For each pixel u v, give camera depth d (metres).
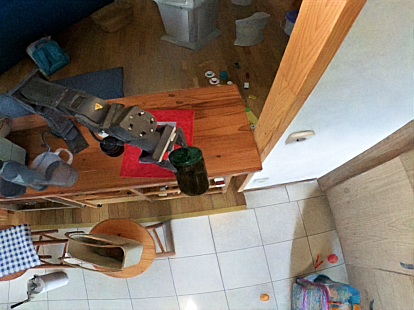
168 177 0.848
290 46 0.471
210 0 1.823
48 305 1.271
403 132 0.844
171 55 2.245
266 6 2.708
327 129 0.756
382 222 1.003
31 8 1.814
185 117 0.955
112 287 1.362
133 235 0.987
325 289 1.072
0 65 1.938
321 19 0.333
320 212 1.621
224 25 2.479
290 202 1.653
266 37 2.400
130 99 0.995
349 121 0.716
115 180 0.842
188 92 1.014
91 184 0.832
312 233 1.556
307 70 0.431
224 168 0.871
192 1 1.676
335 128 0.759
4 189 0.776
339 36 0.335
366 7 0.278
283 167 1.181
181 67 2.173
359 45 0.365
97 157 0.879
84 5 2.254
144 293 1.357
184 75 2.129
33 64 2.235
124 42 2.343
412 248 0.801
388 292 0.935
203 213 1.612
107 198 1.419
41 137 0.911
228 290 1.385
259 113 1.965
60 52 1.947
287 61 0.506
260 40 2.299
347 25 0.310
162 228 1.562
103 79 2.100
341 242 1.405
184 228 1.565
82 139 0.899
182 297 1.356
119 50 2.286
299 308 1.154
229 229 1.568
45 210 1.573
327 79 0.468
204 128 0.939
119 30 2.445
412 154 0.790
